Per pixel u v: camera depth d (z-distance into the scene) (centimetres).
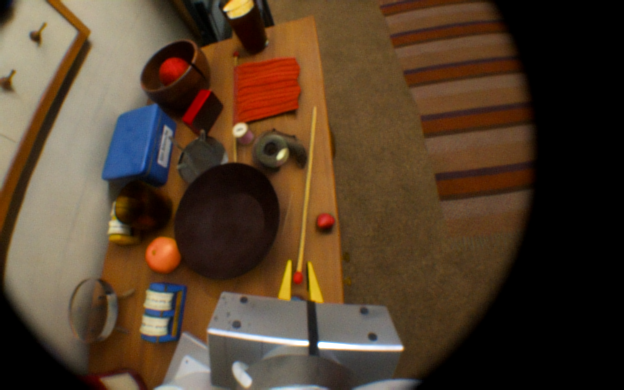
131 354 37.6
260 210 40.9
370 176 111.9
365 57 141.6
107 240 52.0
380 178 109.9
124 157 48.2
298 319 16.1
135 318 40.3
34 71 39.3
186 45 57.7
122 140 50.8
